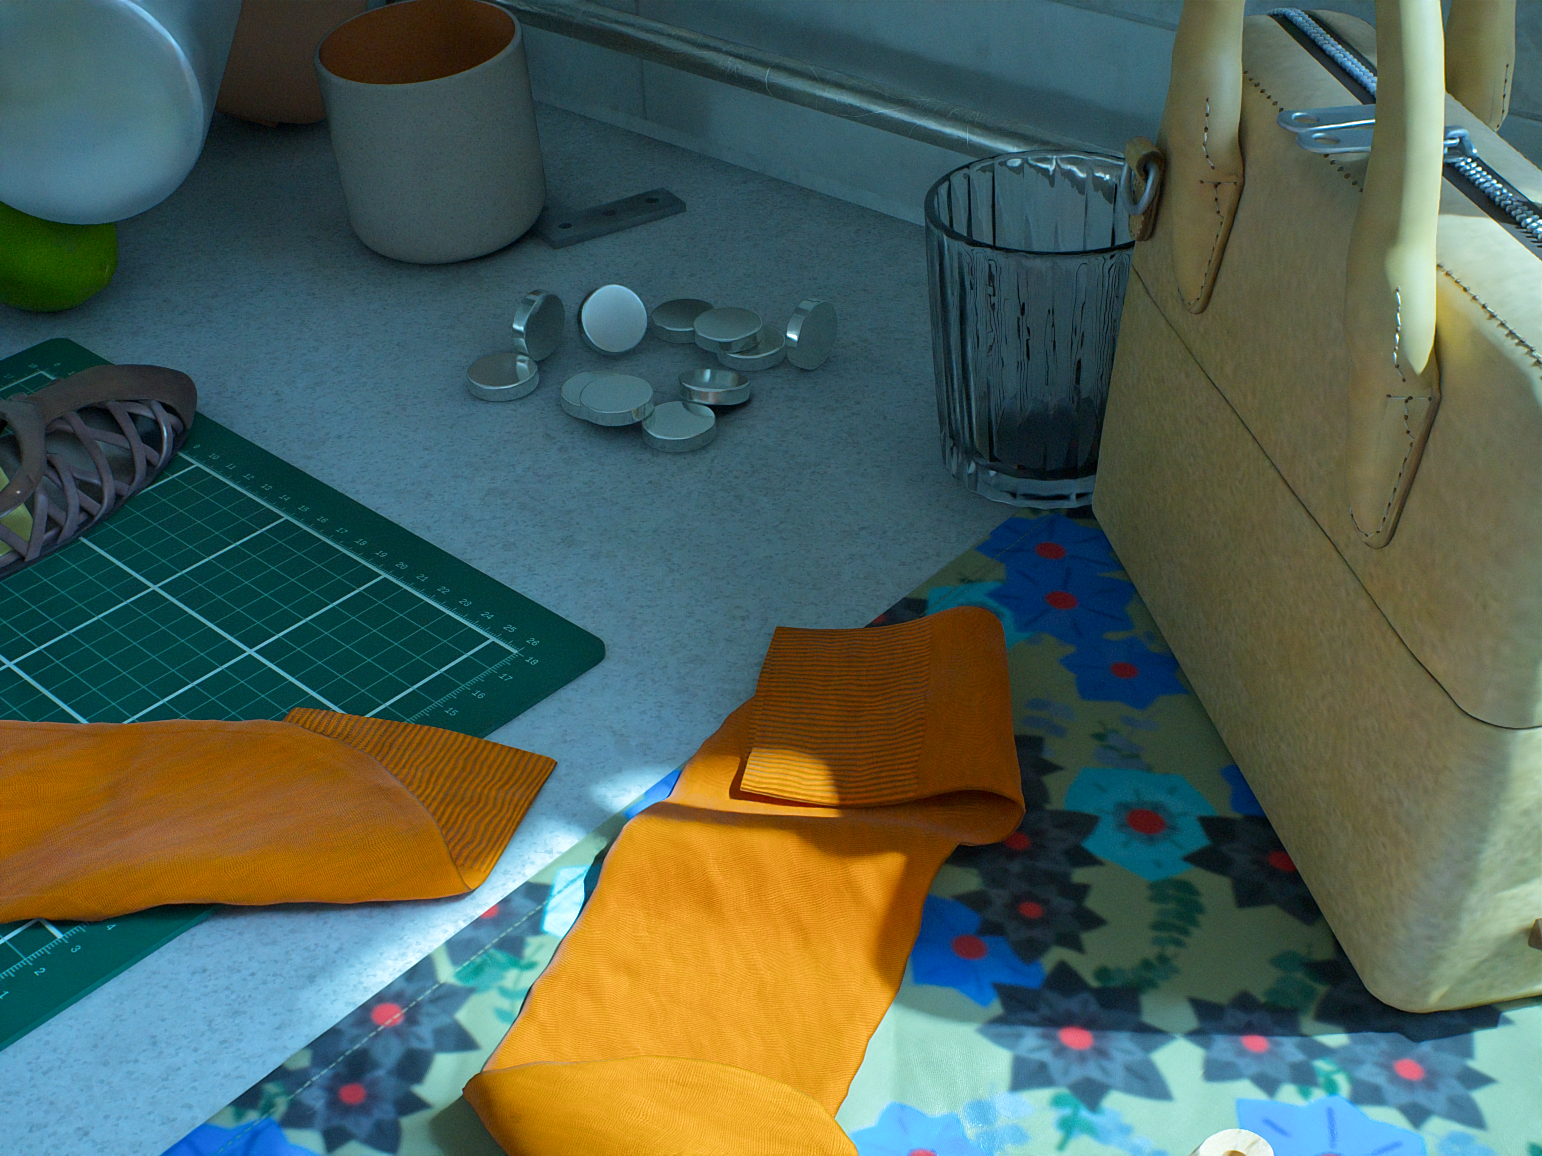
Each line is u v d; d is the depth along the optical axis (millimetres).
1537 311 388
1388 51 386
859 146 809
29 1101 449
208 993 475
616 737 548
